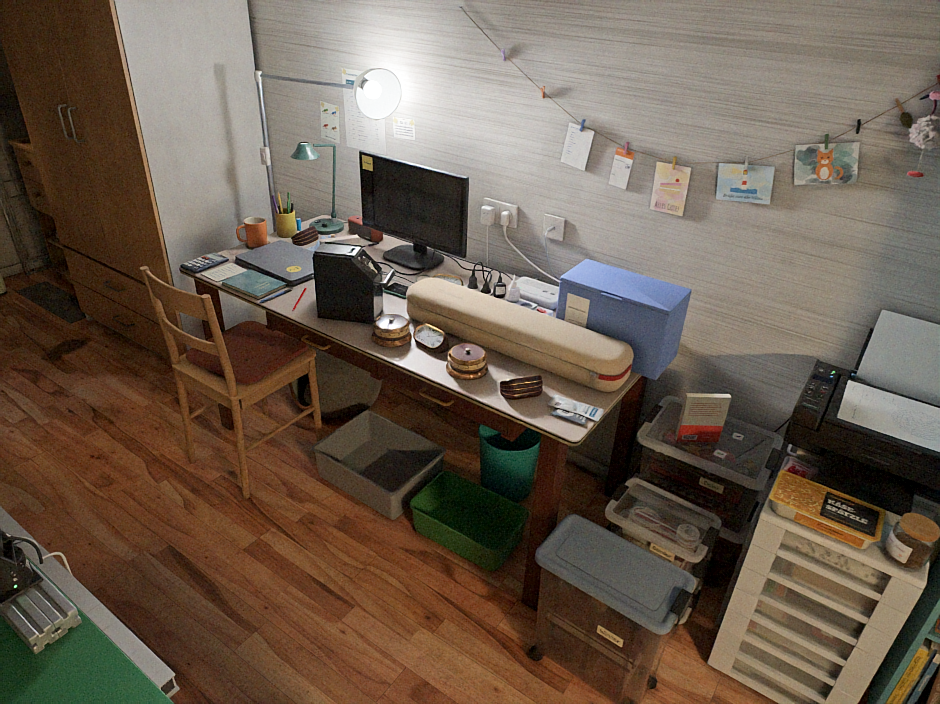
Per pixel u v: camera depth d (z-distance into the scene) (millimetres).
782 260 1918
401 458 2670
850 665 1664
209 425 2802
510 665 1925
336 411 2826
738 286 2022
